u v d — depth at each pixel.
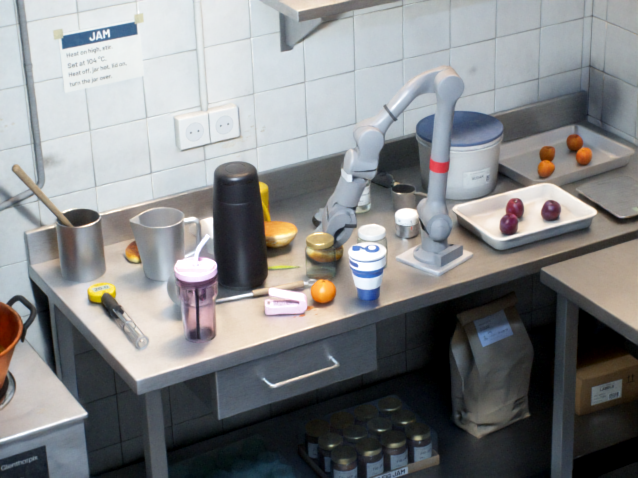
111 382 4.412
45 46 3.955
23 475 3.748
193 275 3.683
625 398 4.695
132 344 3.757
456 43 4.563
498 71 4.674
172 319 3.857
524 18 4.649
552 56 4.752
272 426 4.646
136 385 3.620
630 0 4.602
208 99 4.233
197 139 4.220
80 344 4.318
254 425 4.654
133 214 4.224
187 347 3.736
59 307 3.993
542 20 4.684
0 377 3.769
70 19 3.961
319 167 4.461
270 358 3.791
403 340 4.876
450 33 4.543
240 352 3.726
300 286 3.963
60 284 4.035
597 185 4.417
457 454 4.492
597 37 4.772
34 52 3.947
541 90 4.780
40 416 3.757
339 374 3.913
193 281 3.669
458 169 4.357
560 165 4.581
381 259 3.856
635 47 4.631
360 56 4.419
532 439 4.548
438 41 4.530
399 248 4.154
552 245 4.143
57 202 4.128
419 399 4.751
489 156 4.369
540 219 4.272
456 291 3.984
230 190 3.857
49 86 3.999
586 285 3.946
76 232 3.980
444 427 4.615
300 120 4.400
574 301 3.941
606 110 4.818
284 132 4.388
